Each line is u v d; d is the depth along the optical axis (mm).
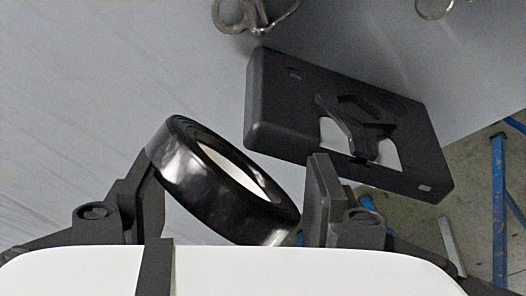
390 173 288
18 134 381
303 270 95
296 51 327
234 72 339
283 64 312
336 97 300
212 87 349
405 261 103
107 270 92
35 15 307
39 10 305
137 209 138
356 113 304
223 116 369
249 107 284
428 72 340
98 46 324
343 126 289
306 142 270
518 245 1826
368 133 292
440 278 98
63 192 432
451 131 381
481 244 1818
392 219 1705
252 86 292
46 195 435
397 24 313
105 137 384
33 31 315
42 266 94
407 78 344
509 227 1742
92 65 335
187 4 303
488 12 307
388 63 335
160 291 83
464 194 1608
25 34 317
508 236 1782
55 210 451
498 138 1397
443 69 339
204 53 328
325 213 142
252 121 267
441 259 124
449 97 357
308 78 313
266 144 270
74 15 308
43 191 431
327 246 142
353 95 312
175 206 447
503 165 1347
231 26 307
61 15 308
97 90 351
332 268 97
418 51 328
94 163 406
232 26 307
